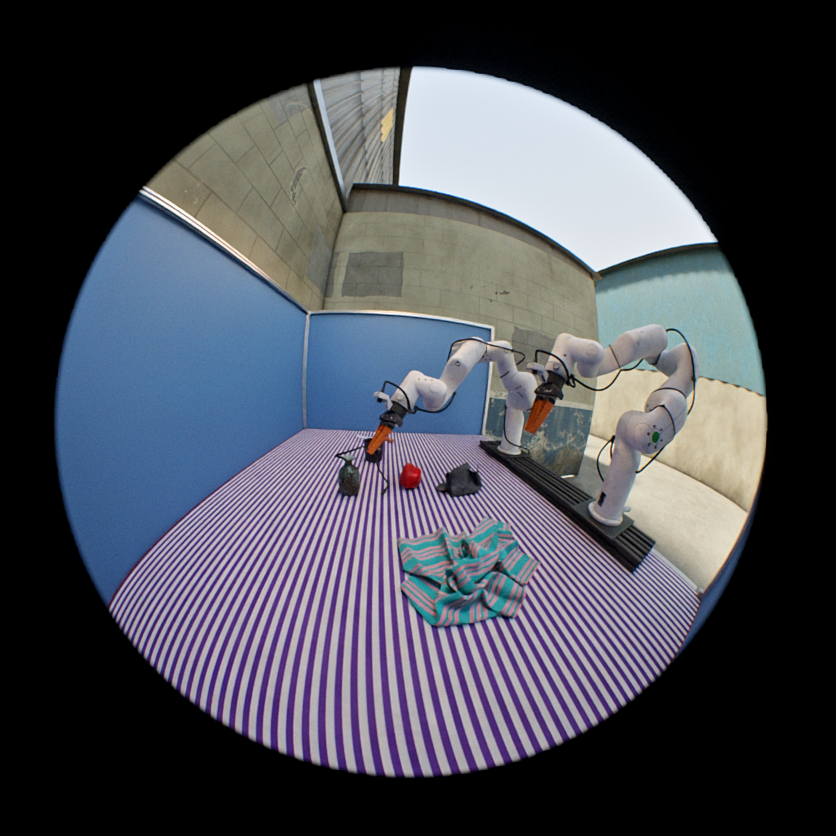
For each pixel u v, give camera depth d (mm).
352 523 441
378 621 205
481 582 265
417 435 1293
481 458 943
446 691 84
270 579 231
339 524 430
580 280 1617
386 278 1536
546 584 248
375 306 1592
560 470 2173
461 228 1435
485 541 388
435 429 1361
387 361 1225
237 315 471
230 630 95
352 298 1555
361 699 66
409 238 1443
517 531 423
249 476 557
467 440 1249
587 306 1707
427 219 1389
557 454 2107
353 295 1549
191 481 323
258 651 88
